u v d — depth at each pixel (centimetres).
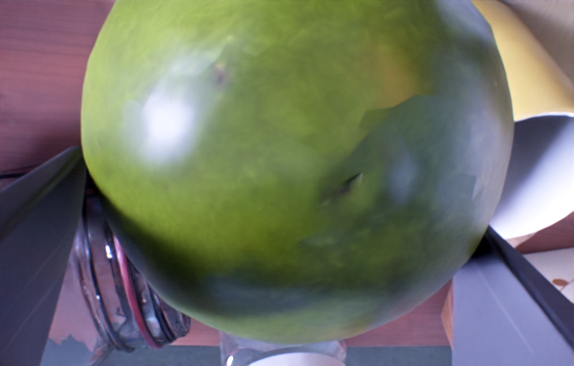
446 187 8.5
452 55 8.4
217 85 7.7
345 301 8.9
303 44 7.8
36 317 9.5
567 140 30.6
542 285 9.5
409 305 9.7
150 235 8.7
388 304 9.2
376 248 8.5
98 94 8.9
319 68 7.8
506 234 30.6
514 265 10.0
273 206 8.0
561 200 30.3
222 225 8.1
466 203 8.8
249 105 7.7
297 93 7.7
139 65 8.3
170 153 8.0
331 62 7.8
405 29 8.1
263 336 9.7
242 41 7.7
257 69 7.7
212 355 59.0
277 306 8.8
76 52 31.1
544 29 33.7
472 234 9.5
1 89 31.8
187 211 8.2
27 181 9.1
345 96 7.8
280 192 7.9
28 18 29.3
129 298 30.1
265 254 8.2
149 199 8.4
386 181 8.0
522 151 33.0
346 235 8.2
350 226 8.2
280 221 8.1
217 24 7.8
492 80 8.9
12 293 8.2
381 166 7.9
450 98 8.3
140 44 8.4
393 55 8.0
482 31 9.1
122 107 8.4
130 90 8.3
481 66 8.8
